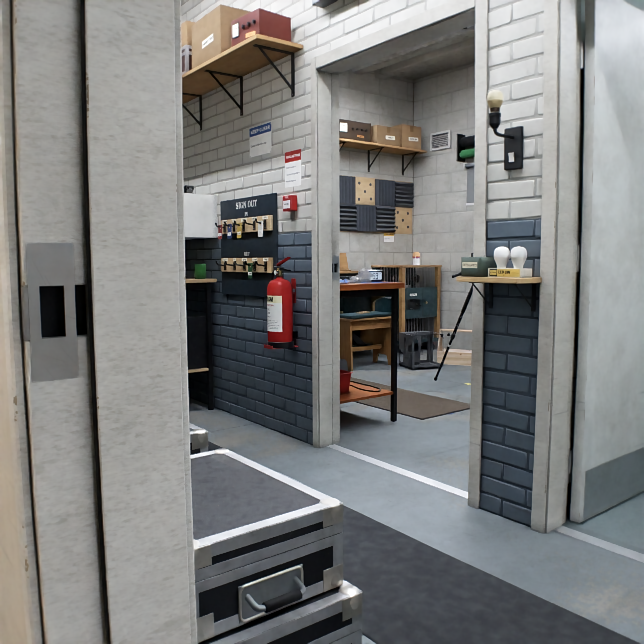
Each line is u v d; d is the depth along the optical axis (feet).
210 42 11.957
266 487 4.323
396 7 9.325
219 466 4.767
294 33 11.409
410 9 9.107
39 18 1.856
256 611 3.673
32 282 1.907
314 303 11.366
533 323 7.835
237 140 13.241
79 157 1.965
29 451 1.980
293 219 11.814
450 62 22.242
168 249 2.130
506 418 8.252
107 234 2.000
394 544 7.572
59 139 1.924
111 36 1.954
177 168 2.153
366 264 23.794
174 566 2.232
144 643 2.181
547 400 7.686
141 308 2.088
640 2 9.089
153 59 2.043
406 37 9.251
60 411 1.991
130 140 2.020
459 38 19.091
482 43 8.087
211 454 5.060
